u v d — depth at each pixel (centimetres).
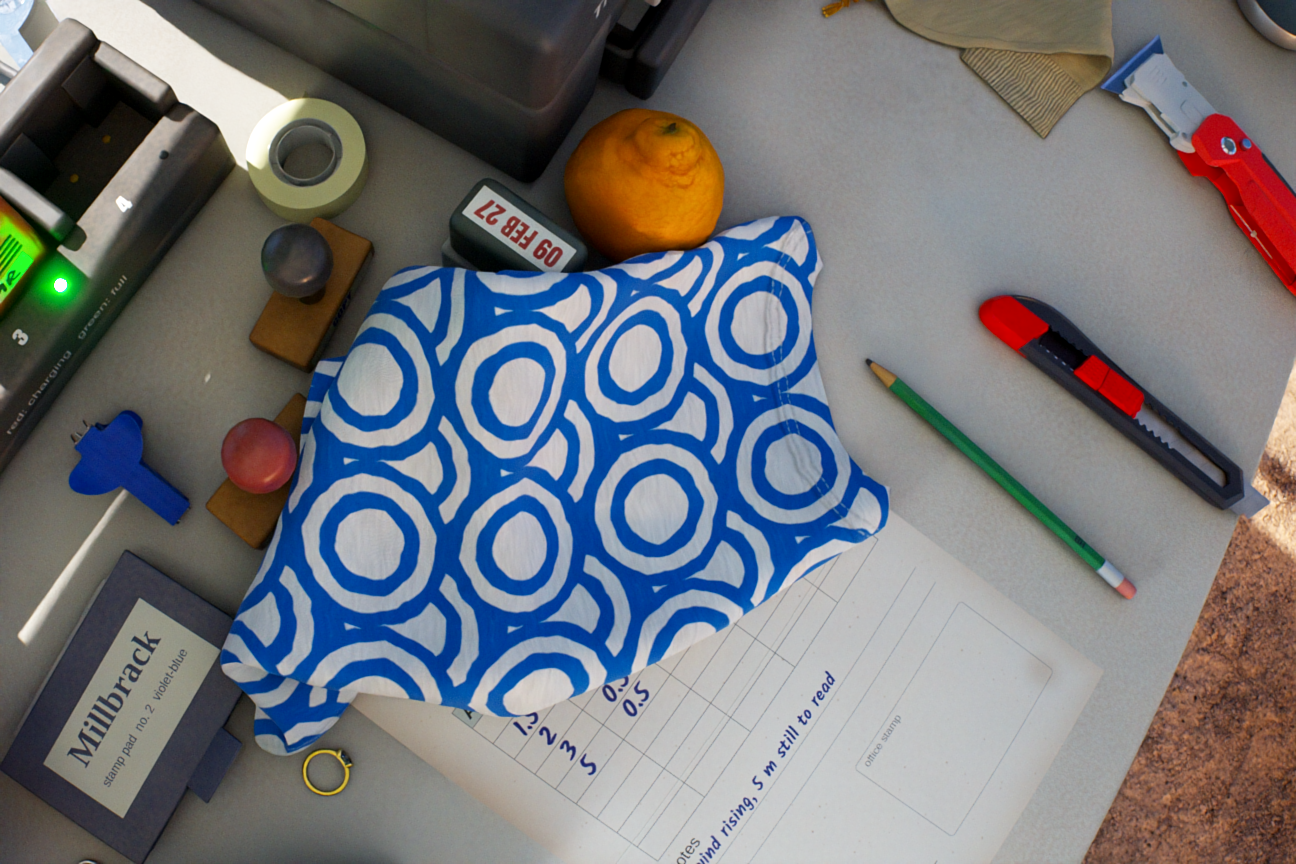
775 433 49.5
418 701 46.7
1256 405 51.1
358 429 44.8
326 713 44.4
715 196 47.2
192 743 44.6
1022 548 49.1
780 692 47.2
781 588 47.1
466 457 44.4
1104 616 48.4
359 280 50.4
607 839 45.5
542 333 43.7
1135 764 116.9
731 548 47.5
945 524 49.3
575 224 49.6
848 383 50.8
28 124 46.9
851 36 55.2
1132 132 54.6
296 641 43.0
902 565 48.7
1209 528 49.5
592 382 47.2
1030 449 50.3
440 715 46.6
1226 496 49.0
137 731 44.6
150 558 47.9
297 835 45.2
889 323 51.5
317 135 51.8
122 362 50.0
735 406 49.5
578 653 44.7
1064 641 48.0
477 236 45.1
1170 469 49.8
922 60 55.1
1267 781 116.3
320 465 44.7
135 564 46.4
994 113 54.5
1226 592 122.1
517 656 44.1
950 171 53.6
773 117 53.9
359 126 53.1
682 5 50.1
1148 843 114.4
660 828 45.7
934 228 52.8
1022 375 51.1
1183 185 54.0
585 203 47.6
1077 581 48.8
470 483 44.6
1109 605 48.5
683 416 48.7
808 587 48.3
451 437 44.6
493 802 45.8
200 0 53.0
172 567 47.9
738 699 47.1
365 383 44.8
